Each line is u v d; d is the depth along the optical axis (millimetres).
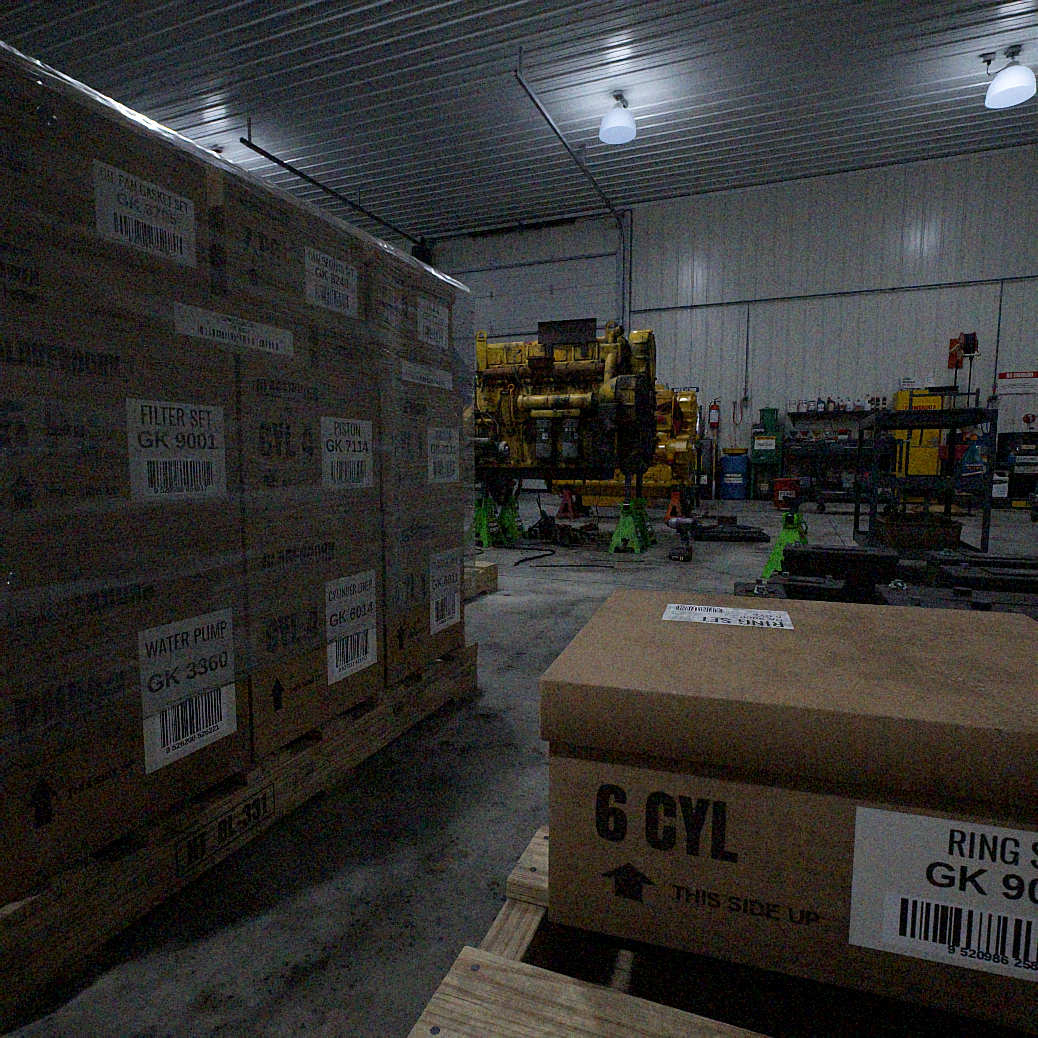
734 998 589
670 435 6814
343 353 1269
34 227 763
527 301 11931
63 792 793
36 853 767
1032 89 6819
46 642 768
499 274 12094
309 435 1176
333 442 1239
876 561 2000
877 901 448
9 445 723
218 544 996
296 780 1149
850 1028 558
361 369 1325
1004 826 421
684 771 481
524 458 4691
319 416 1200
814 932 464
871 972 455
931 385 9445
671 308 10969
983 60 7037
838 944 460
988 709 442
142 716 888
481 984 464
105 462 827
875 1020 566
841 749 441
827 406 10077
